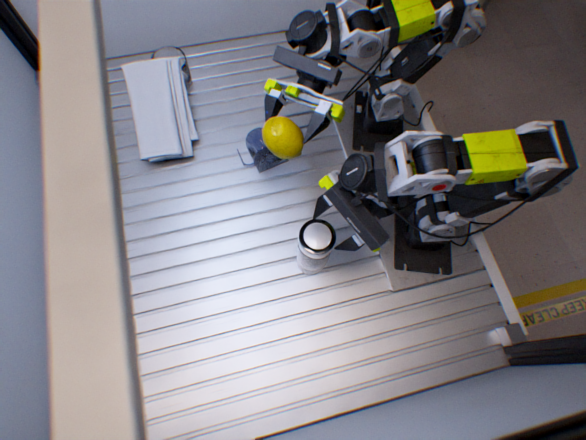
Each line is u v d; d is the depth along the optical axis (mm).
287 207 944
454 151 561
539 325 1669
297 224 918
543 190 602
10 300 702
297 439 650
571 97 2126
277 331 828
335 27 676
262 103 1039
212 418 763
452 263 889
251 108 1033
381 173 564
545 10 2361
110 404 177
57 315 190
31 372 716
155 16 993
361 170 577
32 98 960
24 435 659
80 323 189
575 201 1894
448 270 873
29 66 982
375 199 619
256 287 872
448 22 690
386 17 700
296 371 801
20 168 834
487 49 2227
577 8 2379
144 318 826
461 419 478
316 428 709
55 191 213
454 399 622
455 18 678
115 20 976
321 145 999
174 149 912
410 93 1075
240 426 760
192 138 952
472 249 903
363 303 857
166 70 914
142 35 1034
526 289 1724
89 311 191
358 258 894
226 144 989
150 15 987
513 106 2088
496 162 558
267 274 872
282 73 1078
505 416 436
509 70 2178
